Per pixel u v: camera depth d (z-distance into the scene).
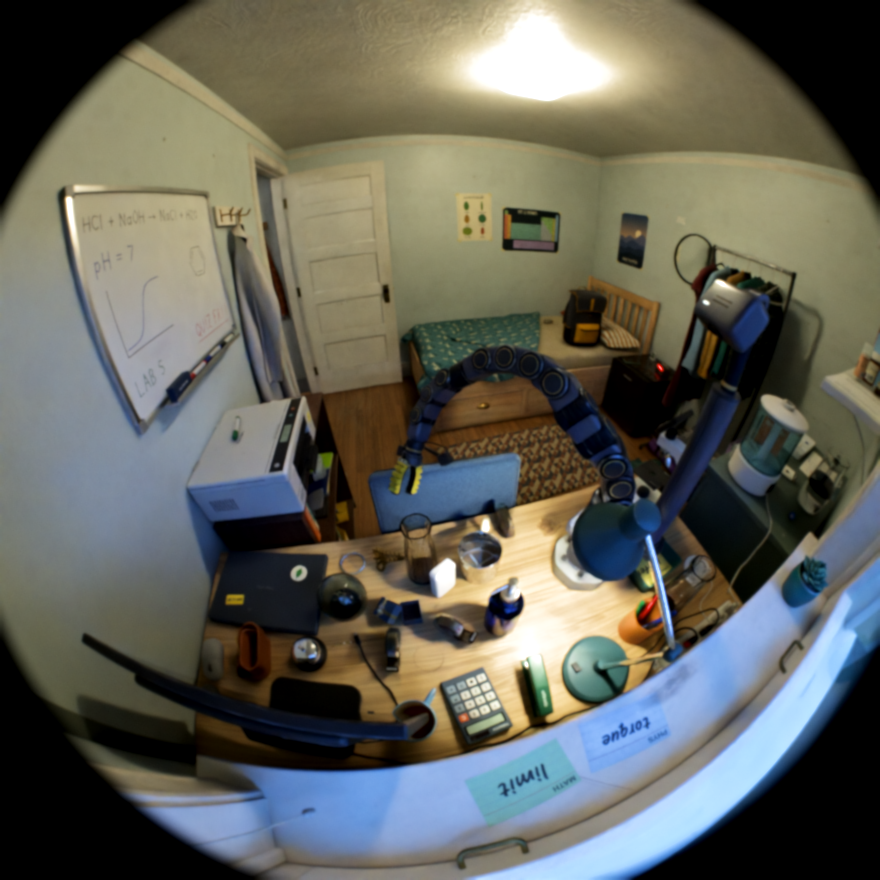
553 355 2.283
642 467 0.836
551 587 0.690
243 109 0.863
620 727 0.246
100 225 0.332
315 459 0.965
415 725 0.247
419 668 0.547
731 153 0.990
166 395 0.649
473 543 0.768
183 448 0.722
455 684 0.507
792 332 1.071
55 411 0.280
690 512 0.888
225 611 0.596
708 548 0.795
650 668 0.463
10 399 0.173
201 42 0.282
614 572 0.375
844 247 0.546
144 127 0.350
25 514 0.182
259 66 0.555
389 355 2.905
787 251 0.936
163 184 0.530
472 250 2.625
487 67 0.823
